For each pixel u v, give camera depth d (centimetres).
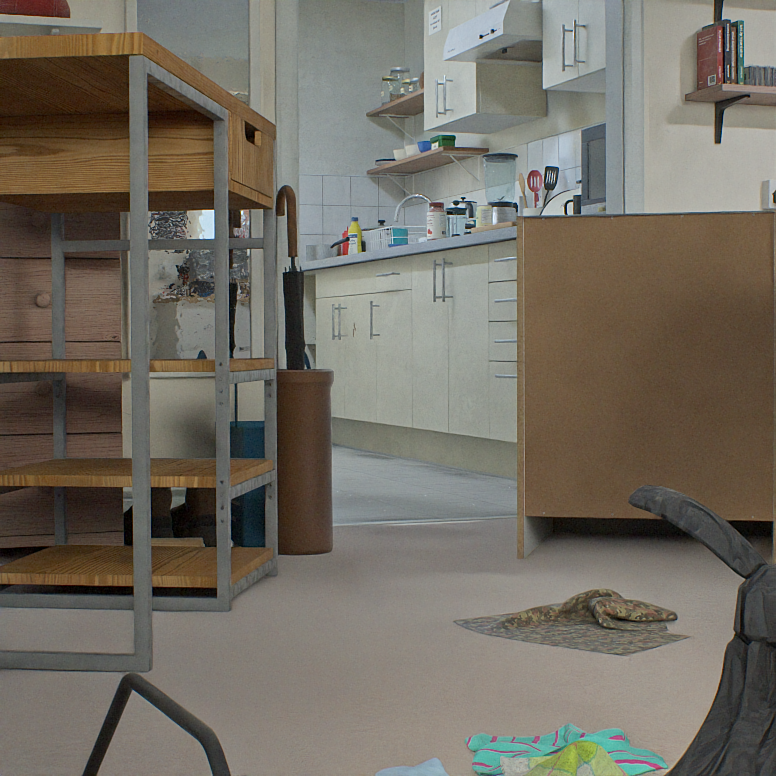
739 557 70.6
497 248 569.4
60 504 347.0
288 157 421.4
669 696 224.1
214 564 314.9
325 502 378.5
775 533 353.1
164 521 379.8
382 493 528.7
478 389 588.0
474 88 652.9
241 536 391.4
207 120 296.2
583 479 363.7
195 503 384.2
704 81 457.6
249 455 388.3
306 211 807.5
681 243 356.8
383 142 821.1
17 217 356.8
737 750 67.8
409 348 656.4
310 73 806.6
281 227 421.3
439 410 625.5
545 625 279.8
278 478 376.6
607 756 176.8
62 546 343.8
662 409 359.0
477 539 404.4
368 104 817.7
